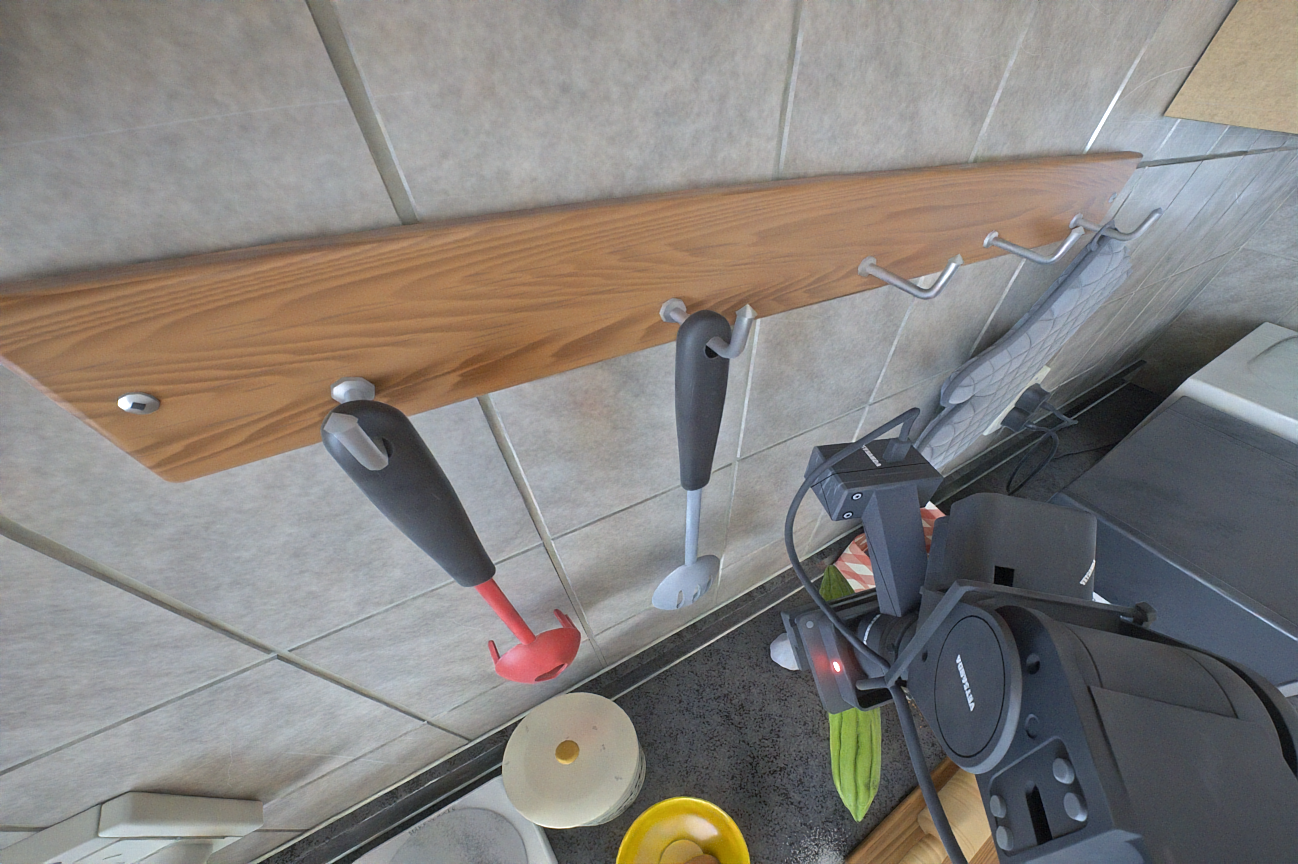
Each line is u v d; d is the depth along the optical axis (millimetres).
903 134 226
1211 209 605
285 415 146
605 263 172
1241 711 116
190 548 173
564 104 143
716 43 153
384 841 448
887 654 249
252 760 287
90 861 236
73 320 104
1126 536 496
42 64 88
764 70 168
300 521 192
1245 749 105
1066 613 180
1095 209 367
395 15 110
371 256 130
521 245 151
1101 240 359
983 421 497
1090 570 195
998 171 262
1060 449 951
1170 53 301
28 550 143
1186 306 1007
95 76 92
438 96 125
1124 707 112
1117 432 1004
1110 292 427
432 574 261
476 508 245
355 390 150
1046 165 285
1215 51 315
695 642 586
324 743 319
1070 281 377
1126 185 407
